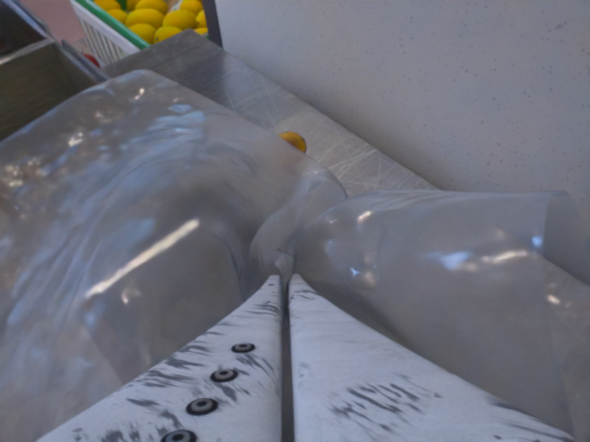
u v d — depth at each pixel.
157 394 0.068
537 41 0.274
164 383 0.072
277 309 0.109
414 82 0.364
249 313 0.105
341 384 0.069
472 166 0.368
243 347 0.084
